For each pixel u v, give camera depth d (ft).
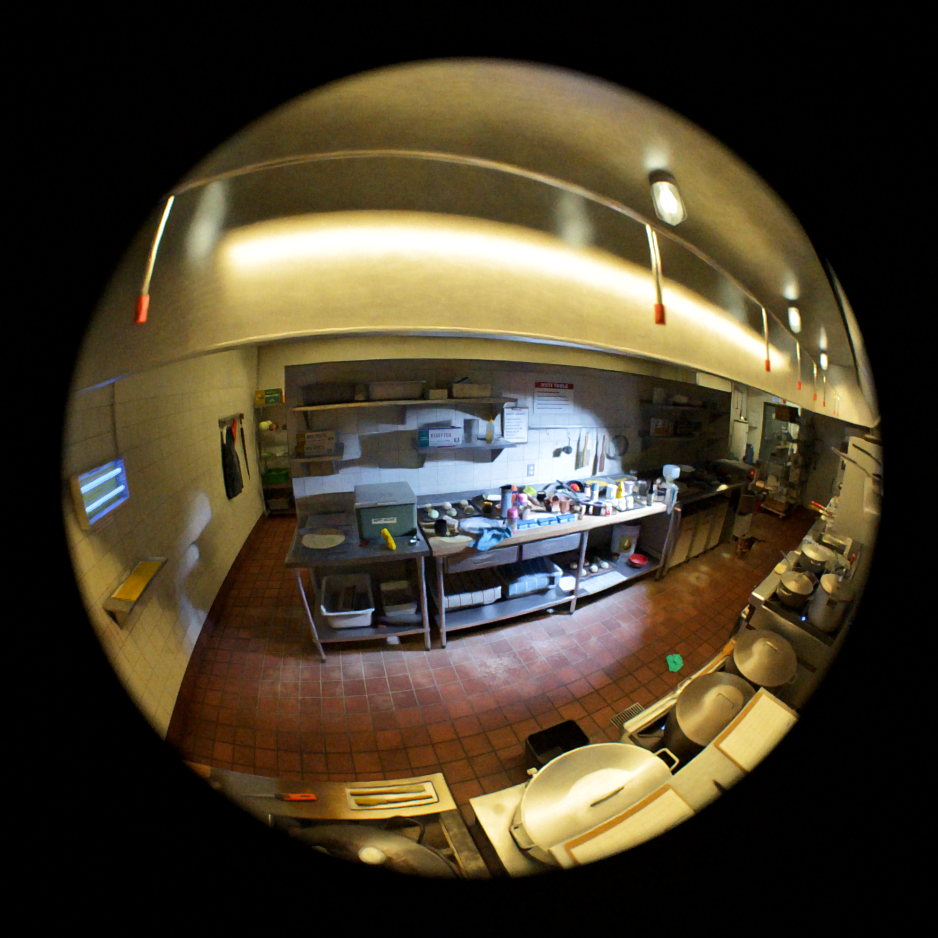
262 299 2.081
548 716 5.267
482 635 7.983
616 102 1.002
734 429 24.484
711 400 12.255
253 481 13.024
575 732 4.117
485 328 2.777
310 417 7.428
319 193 1.934
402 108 1.305
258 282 2.021
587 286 2.988
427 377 8.174
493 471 9.385
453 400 7.532
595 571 9.501
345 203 2.057
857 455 2.032
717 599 8.154
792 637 2.890
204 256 1.709
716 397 11.606
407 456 8.494
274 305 2.137
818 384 6.708
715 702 2.361
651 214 2.808
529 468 9.725
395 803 1.950
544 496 9.318
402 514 6.987
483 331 2.615
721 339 3.944
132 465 3.952
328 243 2.137
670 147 1.346
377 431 8.091
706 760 0.989
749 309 4.191
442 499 9.002
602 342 3.197
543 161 2.178
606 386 10.004
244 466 11.894
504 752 4.435
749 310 4.195
